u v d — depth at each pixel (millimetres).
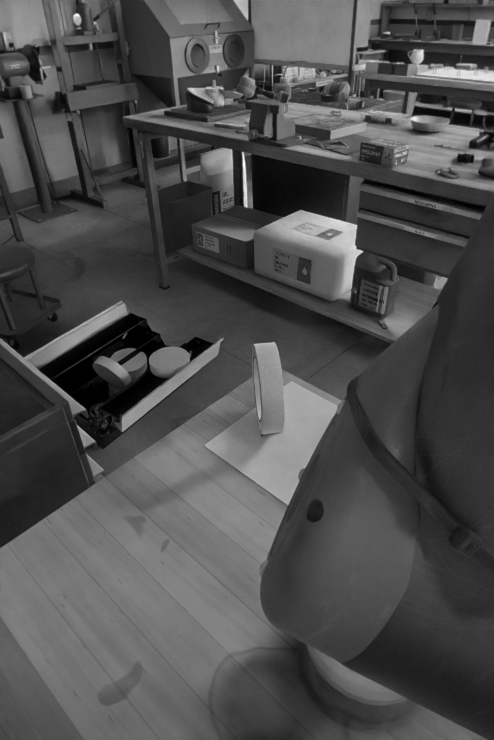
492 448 128
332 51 3824
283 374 717
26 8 3422
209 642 422
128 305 2691
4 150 3711
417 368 153
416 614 140
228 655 413
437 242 1550
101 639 425
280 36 4066
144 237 3440
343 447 155
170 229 3008
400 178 1509
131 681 398
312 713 377
